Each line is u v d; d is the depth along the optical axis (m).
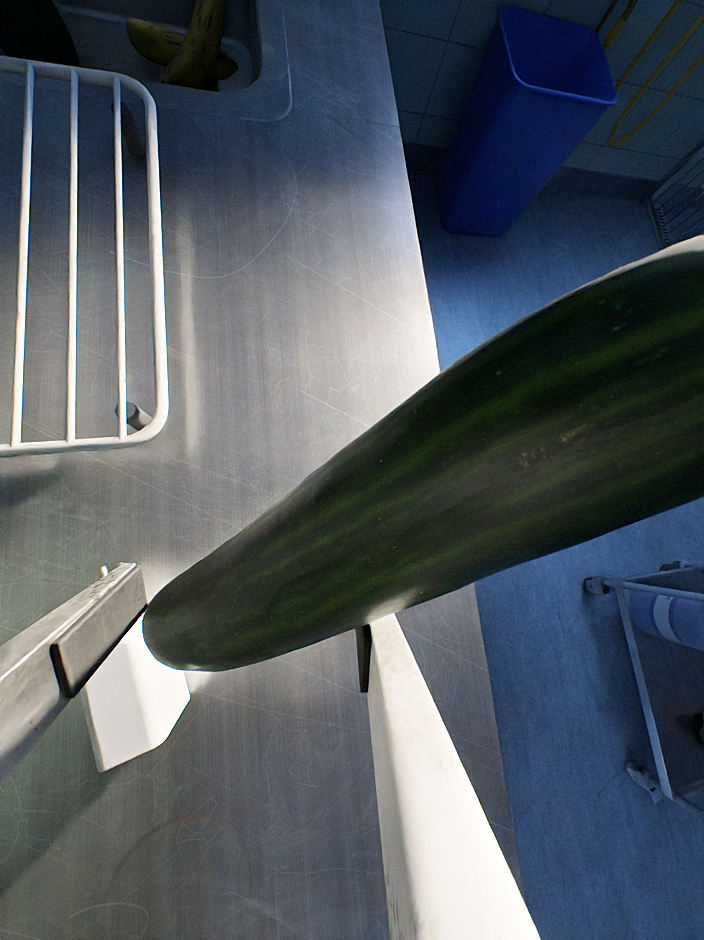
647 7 1.064
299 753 0.190
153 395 0.211
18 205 0.217
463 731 0.210
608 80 1.041
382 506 0.056
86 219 0.224
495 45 1.012
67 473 0.193
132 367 0.212
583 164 1.546
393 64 1.134
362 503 0.058
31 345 0.202
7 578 0.178
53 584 0.181
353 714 0.199
